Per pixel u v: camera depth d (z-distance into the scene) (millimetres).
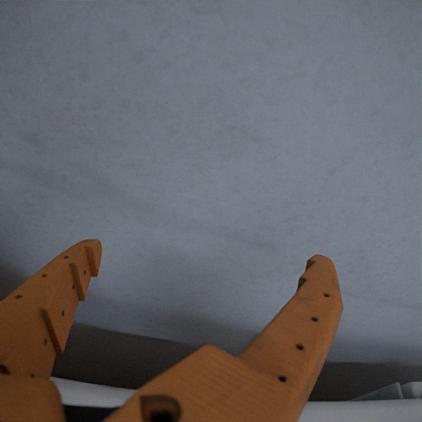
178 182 216
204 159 202
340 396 747
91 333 396
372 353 501
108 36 145
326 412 315
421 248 282
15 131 181
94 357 465
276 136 191
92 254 111
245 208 236
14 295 86
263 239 263
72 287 102
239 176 213
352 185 221
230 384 52
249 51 153
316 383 621
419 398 398
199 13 139
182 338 409
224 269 293
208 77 163
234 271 296
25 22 136
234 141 193
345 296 342
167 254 274
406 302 365
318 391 680
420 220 252
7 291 319
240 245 268
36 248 264
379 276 315
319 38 148
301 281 96
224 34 147
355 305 360
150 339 410
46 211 232
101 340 414
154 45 150
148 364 487
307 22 142
